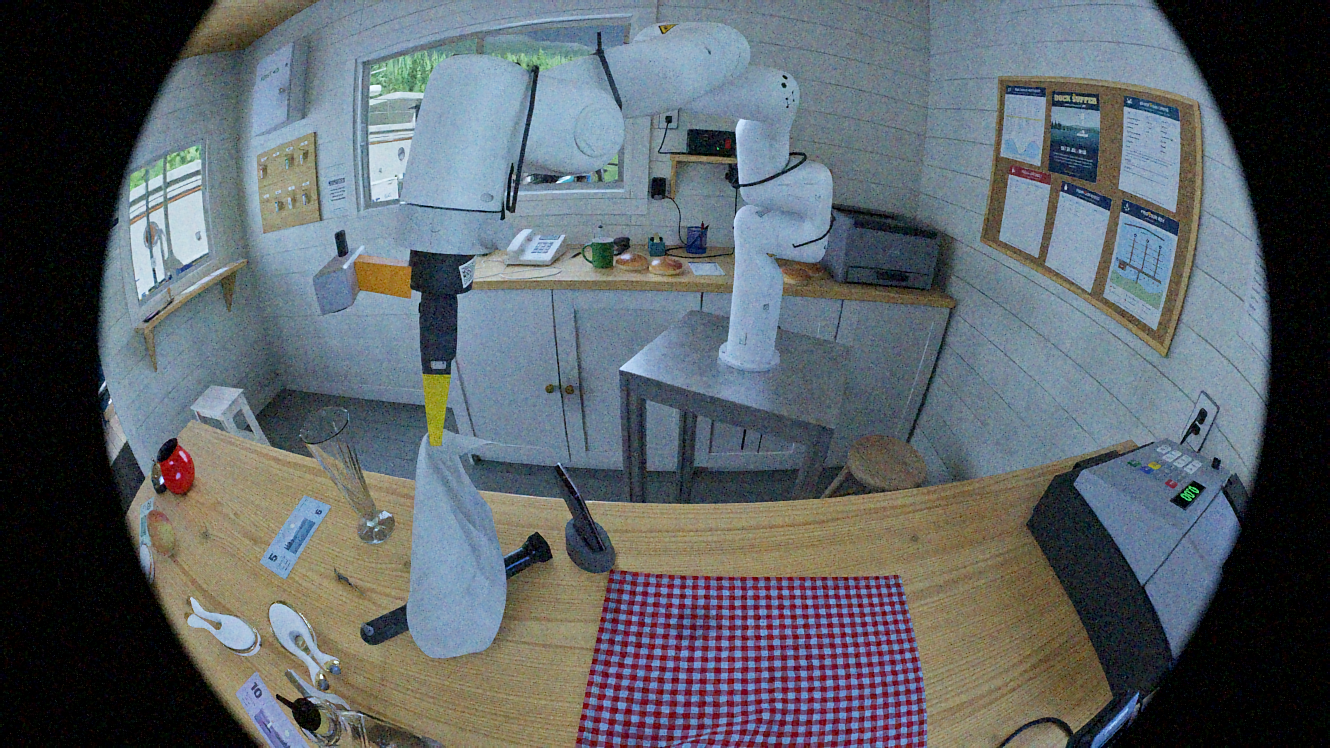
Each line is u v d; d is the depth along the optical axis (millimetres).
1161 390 528
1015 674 264
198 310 1230
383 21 1199
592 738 258
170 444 318
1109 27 422
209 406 1076
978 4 965
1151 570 202
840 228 1468
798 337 1005
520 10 1292
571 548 443
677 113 1555
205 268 1253
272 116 1176
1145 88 394
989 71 1060
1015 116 985
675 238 1825
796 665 338
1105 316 743
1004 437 1177
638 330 1517
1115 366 703
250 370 1748
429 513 295
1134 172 546
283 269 1720
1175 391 477
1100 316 763
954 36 1193
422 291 248
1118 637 204
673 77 352
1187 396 435
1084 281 810
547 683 307
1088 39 534
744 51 409
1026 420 1073
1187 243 408
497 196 252
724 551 481
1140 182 533
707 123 1599
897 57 1433
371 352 2007
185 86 580
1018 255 1099
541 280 1388
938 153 1529
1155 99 376
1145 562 218
